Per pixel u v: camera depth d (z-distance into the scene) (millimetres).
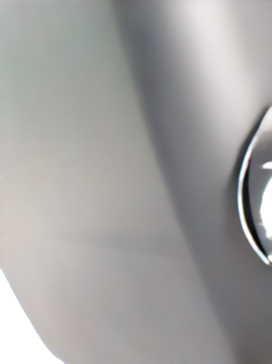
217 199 64
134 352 98
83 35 72
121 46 65
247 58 63
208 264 66
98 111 74
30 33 87
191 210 65
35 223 114
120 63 66
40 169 101
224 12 63
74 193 91
